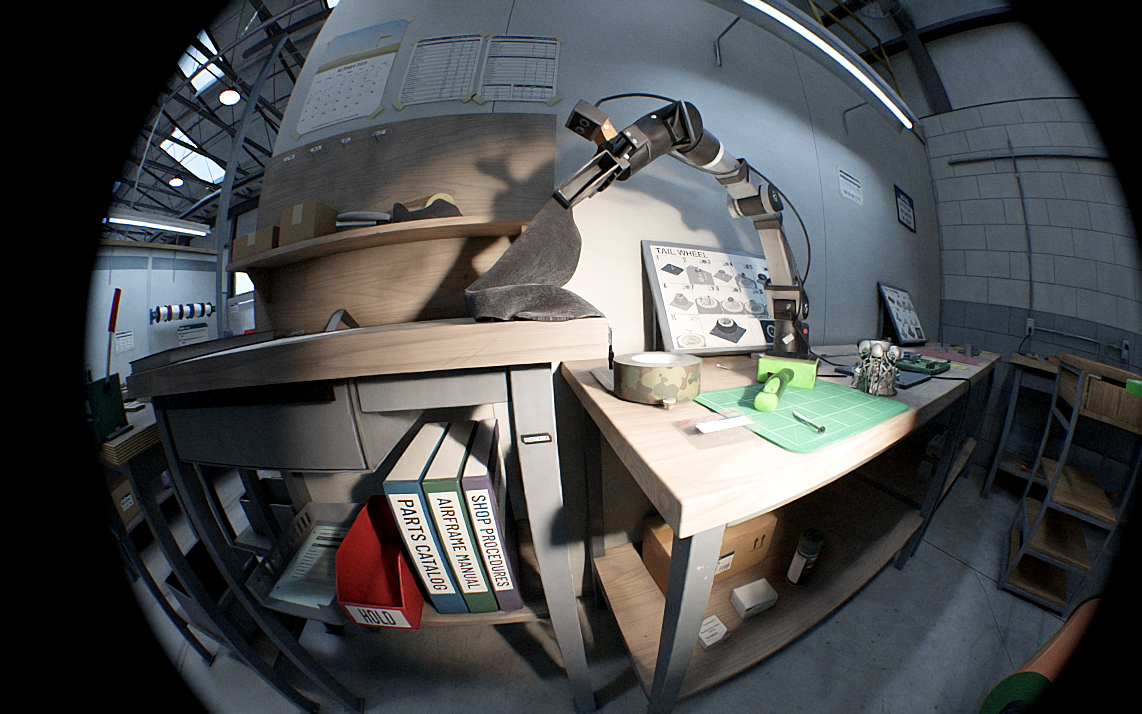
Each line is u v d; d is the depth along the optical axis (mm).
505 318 263
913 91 1201
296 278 472
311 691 255
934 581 639
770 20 494
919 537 805
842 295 1086
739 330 768
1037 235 621
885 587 733
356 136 448
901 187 1192
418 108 516
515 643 716
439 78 508
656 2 607
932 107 1113
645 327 830
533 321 264
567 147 669
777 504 295
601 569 785
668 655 318
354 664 442
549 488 341
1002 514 728
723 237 855
